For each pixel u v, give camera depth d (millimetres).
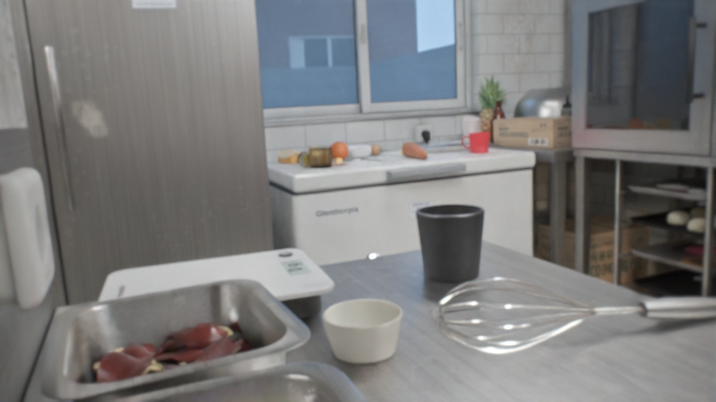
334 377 314
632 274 2488
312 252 1924
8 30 564
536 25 3003
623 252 2453
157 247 1725
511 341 502
